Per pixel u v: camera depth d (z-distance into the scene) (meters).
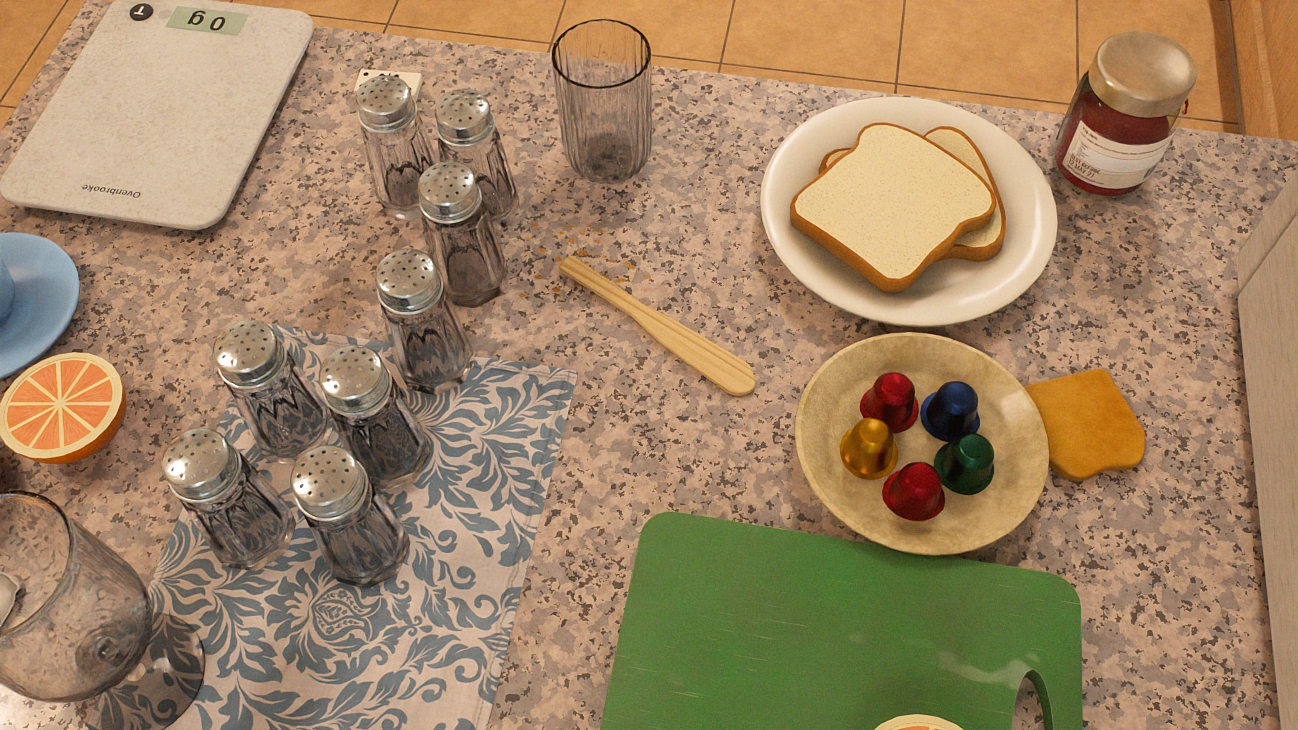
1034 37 2.178
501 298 0.769
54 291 0.765
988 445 0.664
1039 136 0.836
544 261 0.785
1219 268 0.770
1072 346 0.740
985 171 0.790
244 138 0.827
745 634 0.628
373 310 0.766
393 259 0.659
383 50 0.897
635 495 0.690
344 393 0.613
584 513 0.685
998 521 0.657
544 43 2.197
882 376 0.692
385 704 0.626
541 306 0.765
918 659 0.619
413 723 0.620
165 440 0.717
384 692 0.629
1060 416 0.703
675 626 0.631
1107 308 0.755
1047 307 0.756
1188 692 0.621
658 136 0.843
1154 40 0.748
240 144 0.824
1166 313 0.752
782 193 0.790
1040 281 0.767
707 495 0.689
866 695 0.609
